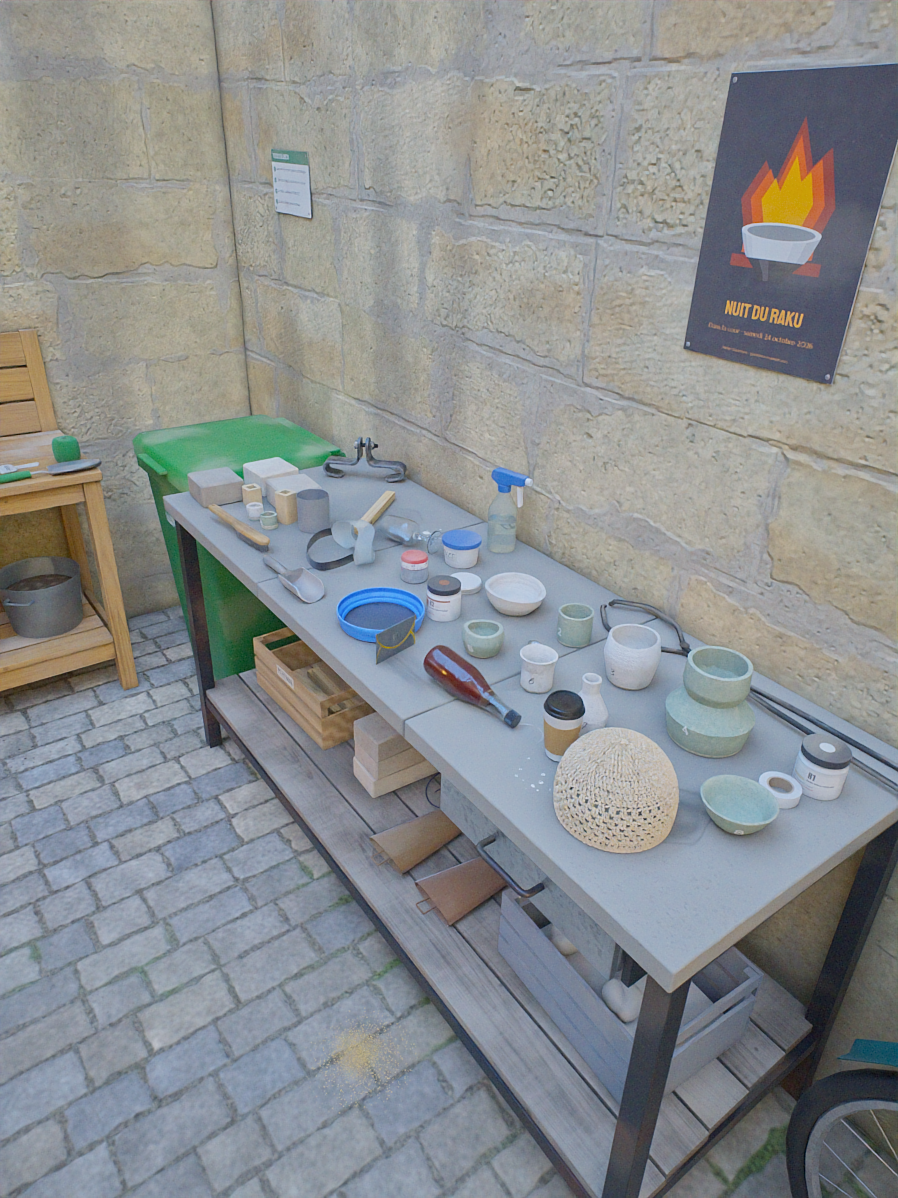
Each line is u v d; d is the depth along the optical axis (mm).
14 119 2468
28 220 2583
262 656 2468
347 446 2692
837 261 1264
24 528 2942
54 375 2798
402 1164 1599
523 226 1788
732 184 1368
